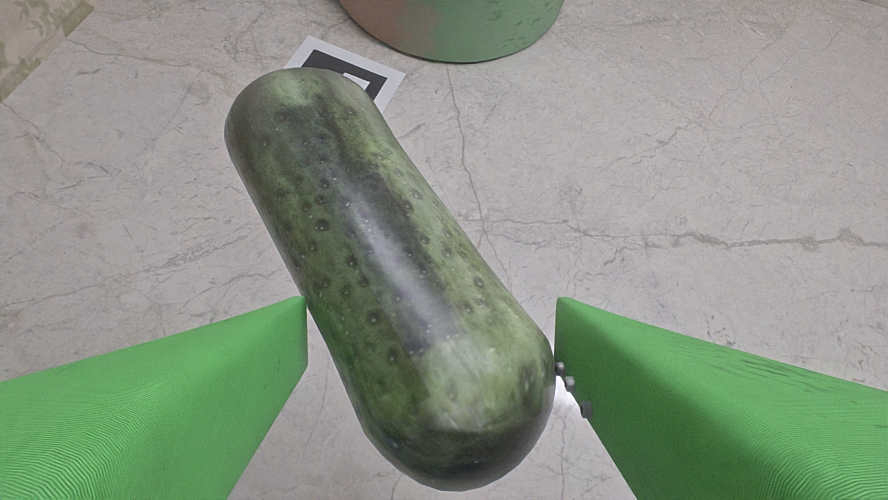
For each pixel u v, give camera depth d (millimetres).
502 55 472
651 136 458
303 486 310
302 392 333
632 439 84
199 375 74
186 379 71
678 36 518
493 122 446
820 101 499
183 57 440
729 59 511
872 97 509
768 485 52
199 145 404
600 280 391
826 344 389
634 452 84
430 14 419
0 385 66
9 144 387
